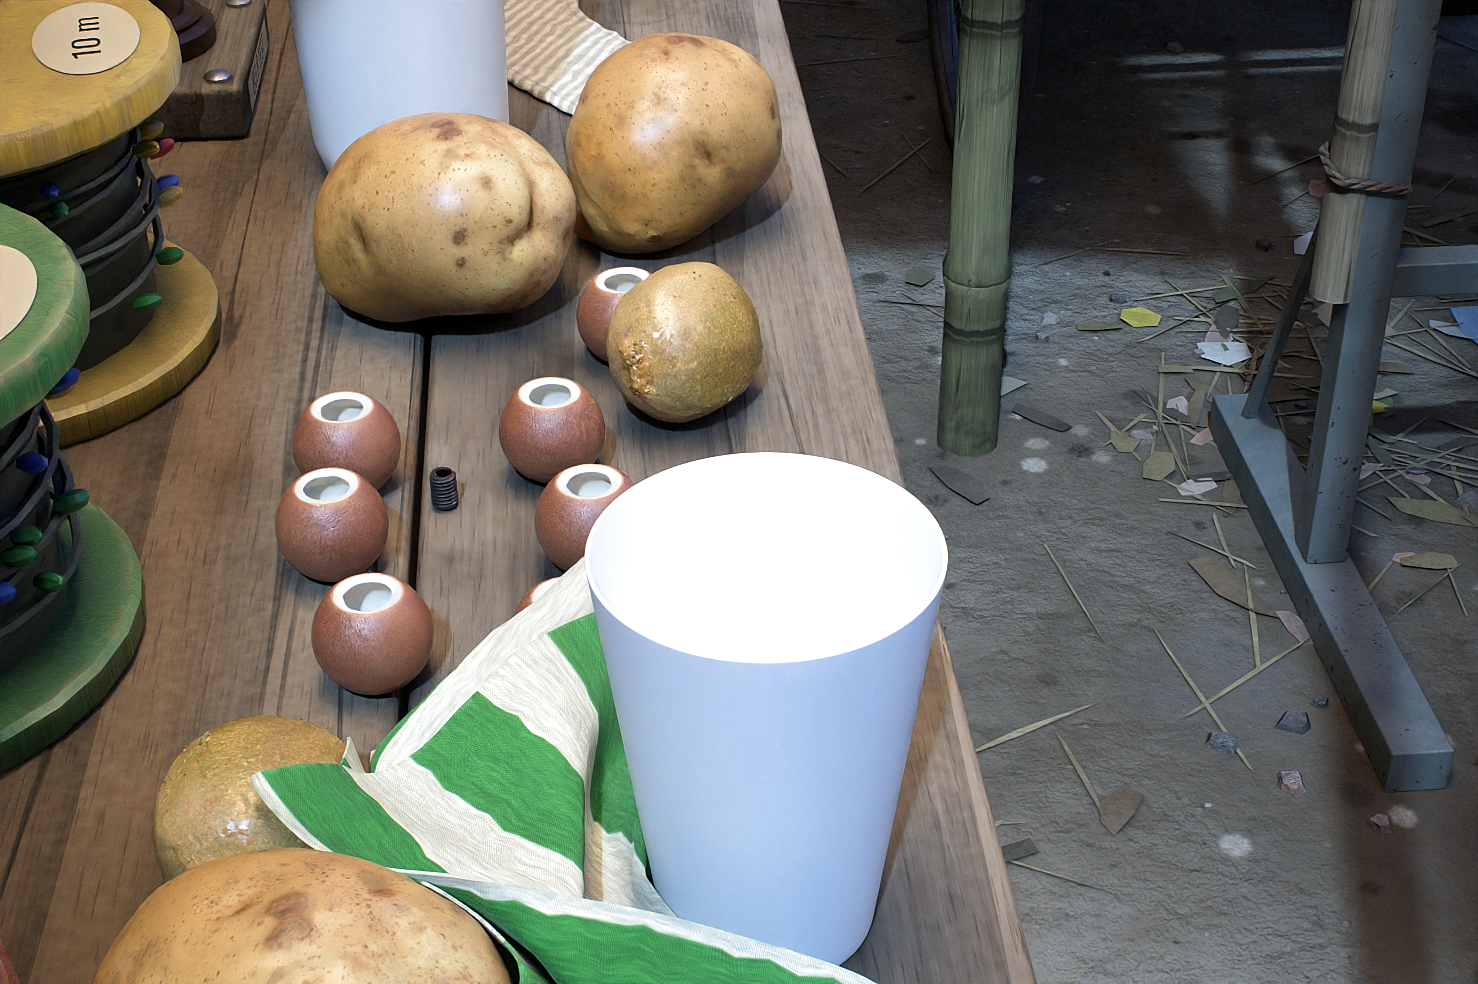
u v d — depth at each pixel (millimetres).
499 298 733
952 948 517
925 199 2629
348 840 493
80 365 713
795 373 734
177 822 502
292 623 624
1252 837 1713
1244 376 2282
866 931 514
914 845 546
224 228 825
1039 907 1653
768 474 501
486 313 751
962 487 2113
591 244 811
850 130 2791
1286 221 2574
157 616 627
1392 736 1750
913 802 559
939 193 2642
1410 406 2235
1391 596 1969
